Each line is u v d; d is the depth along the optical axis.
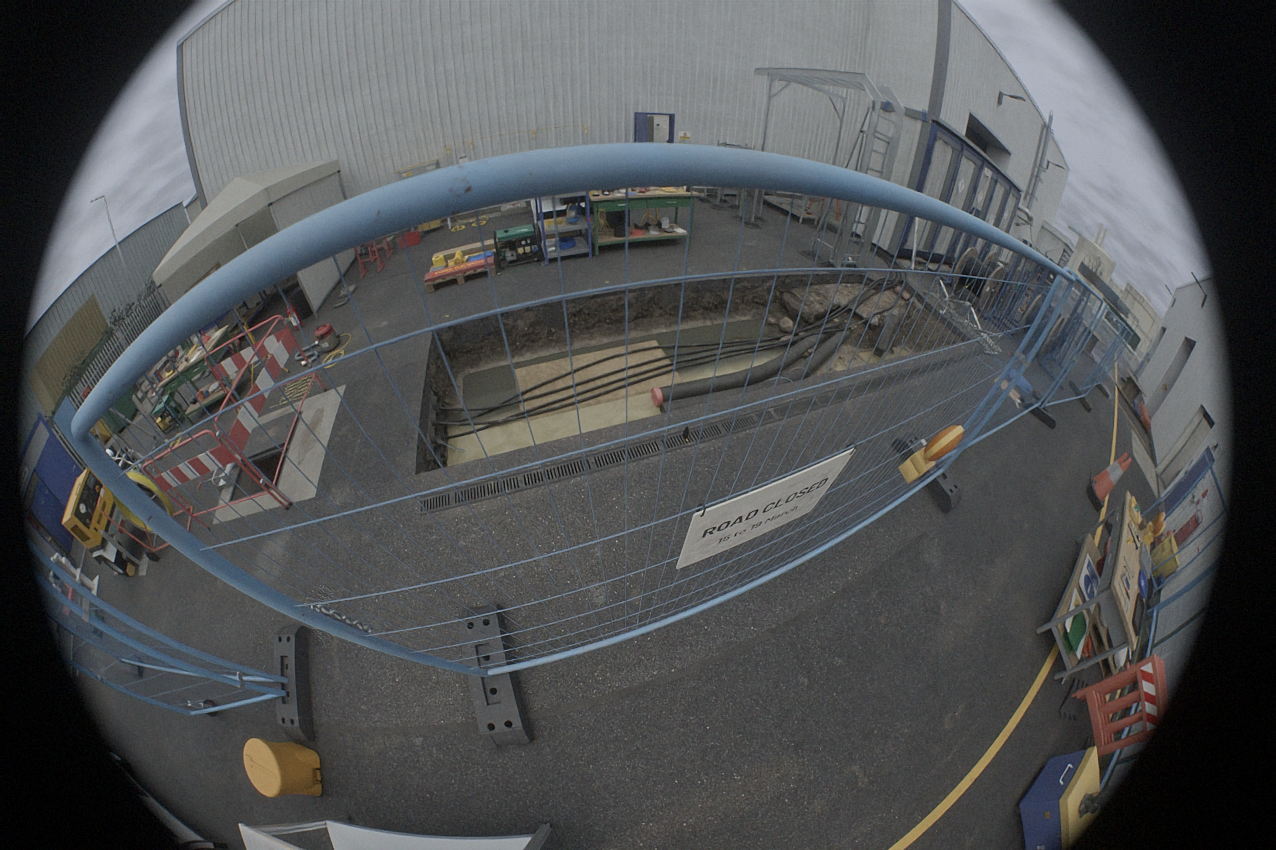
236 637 1.290
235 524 1.891
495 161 0.167
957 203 4.875
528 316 3.907
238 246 4.052
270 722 0.992
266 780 0.543
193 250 2.165
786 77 3.831
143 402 3.241
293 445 2.503
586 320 4.192
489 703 1.345
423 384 2.998
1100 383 3.530
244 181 2.495
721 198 7.360
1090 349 4.722
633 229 4.880
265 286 0.148
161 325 0.103
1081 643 0.815
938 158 3.954
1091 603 0.775
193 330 0.127
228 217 2.289
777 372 3.857
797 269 0.310
